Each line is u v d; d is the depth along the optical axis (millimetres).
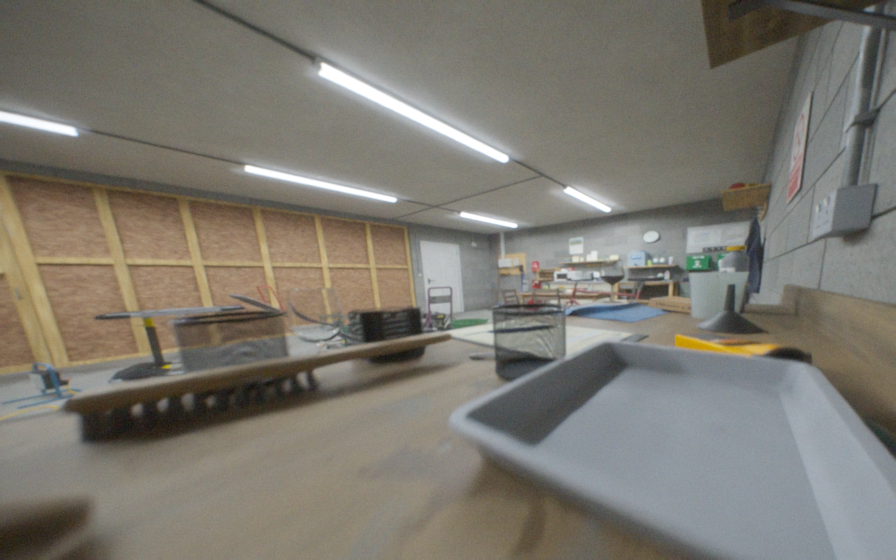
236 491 144
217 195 3448
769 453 161
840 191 432
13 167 2477
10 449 187
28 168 2529
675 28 1308
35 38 1280
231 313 319
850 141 459
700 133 2291
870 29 429
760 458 156
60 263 2719
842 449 138
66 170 2671
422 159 2655
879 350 290
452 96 1754
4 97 1665
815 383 200
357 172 2931
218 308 2740
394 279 5386
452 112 1922
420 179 3177
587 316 742
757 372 258
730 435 179
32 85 1573
